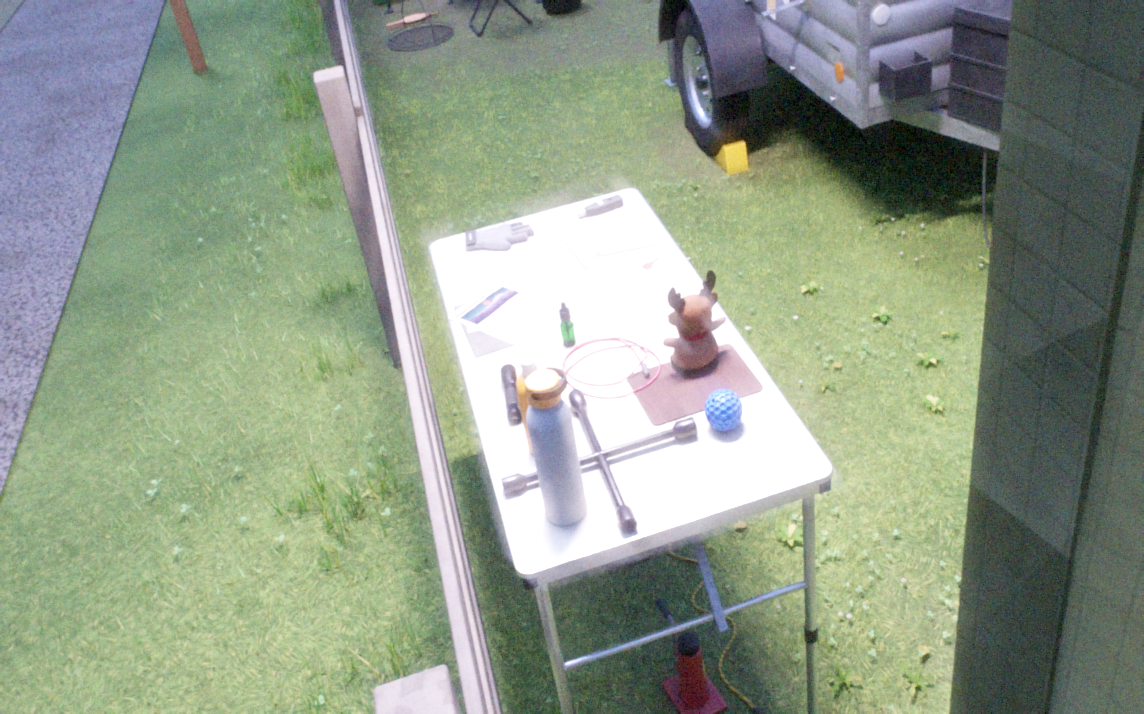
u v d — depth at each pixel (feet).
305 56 19.862
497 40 19.992
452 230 13.827
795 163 13.953
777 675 7.460
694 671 7.131
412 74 19.115
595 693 7.562
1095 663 0.388
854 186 13.194
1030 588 0.418
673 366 6.486
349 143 10.001
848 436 9.407
